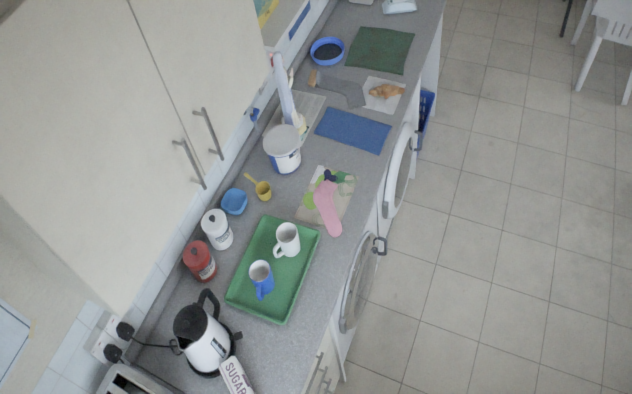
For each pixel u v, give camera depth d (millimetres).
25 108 683
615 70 3130
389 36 2288
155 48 928
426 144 3048
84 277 885
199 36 1052
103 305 1002
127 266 1001
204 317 1372
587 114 2953
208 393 1464
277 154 1803
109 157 881
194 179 1149
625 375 2039
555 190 2680
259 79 1360
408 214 2776
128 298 1027
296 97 2158
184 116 1073
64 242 819
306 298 1592
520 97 3136
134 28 860
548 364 2152
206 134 1174
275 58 1751
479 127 3050
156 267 1594
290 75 1852
